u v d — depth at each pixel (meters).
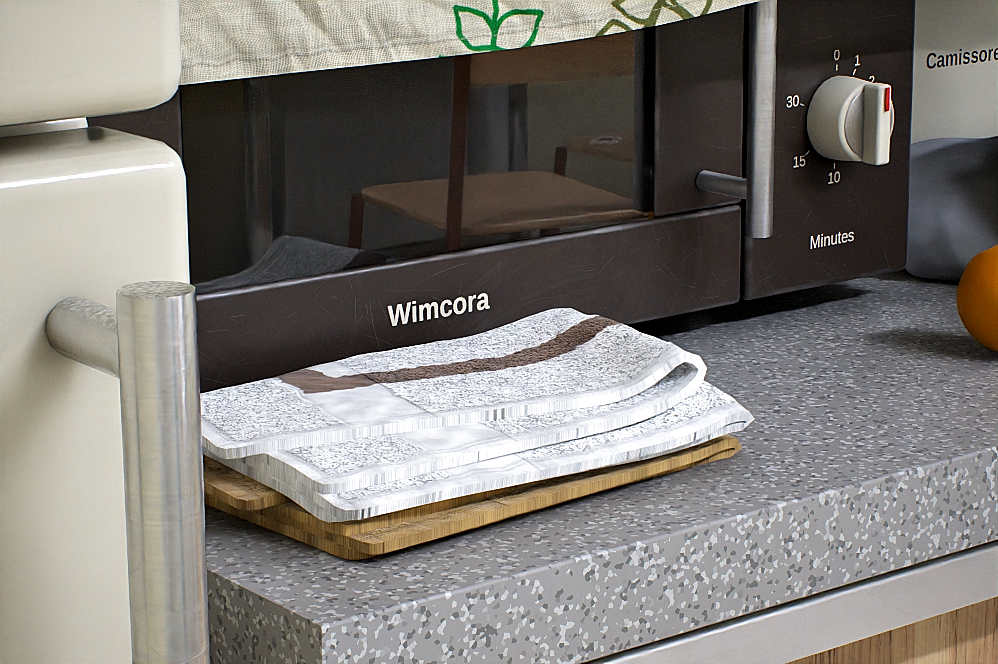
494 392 0.972
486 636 0.861
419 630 0.842
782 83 1.181
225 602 0.865
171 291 0.682
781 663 0.963
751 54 1.114
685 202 1.157
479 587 0.855
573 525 0.916
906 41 1.227
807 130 1.195
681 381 0.981
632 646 0.905
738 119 1.168
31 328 0.720
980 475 1.005
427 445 0.921
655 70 1.133
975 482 1.004
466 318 1.092
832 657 1.031
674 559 0.909
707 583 0.922
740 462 0.990
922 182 1.317
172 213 0.743
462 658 0.856
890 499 0.975
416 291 1.072
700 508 0.934
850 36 1.202
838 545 0.961
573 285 1.125
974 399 1.077
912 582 1.001
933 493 0.989
